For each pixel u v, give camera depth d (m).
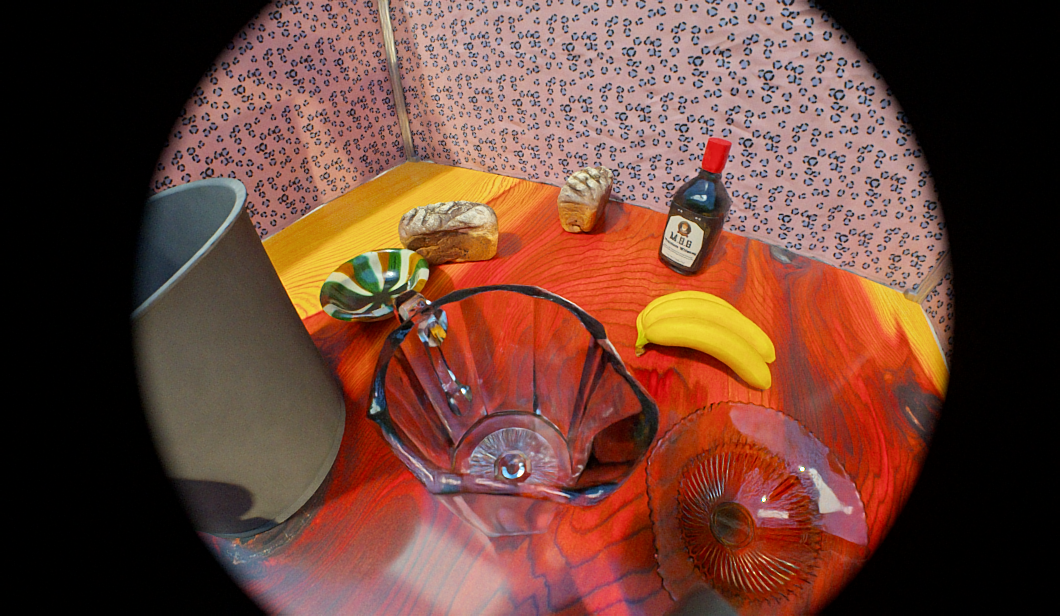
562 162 0.772
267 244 0.651
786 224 0.612
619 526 0.293
